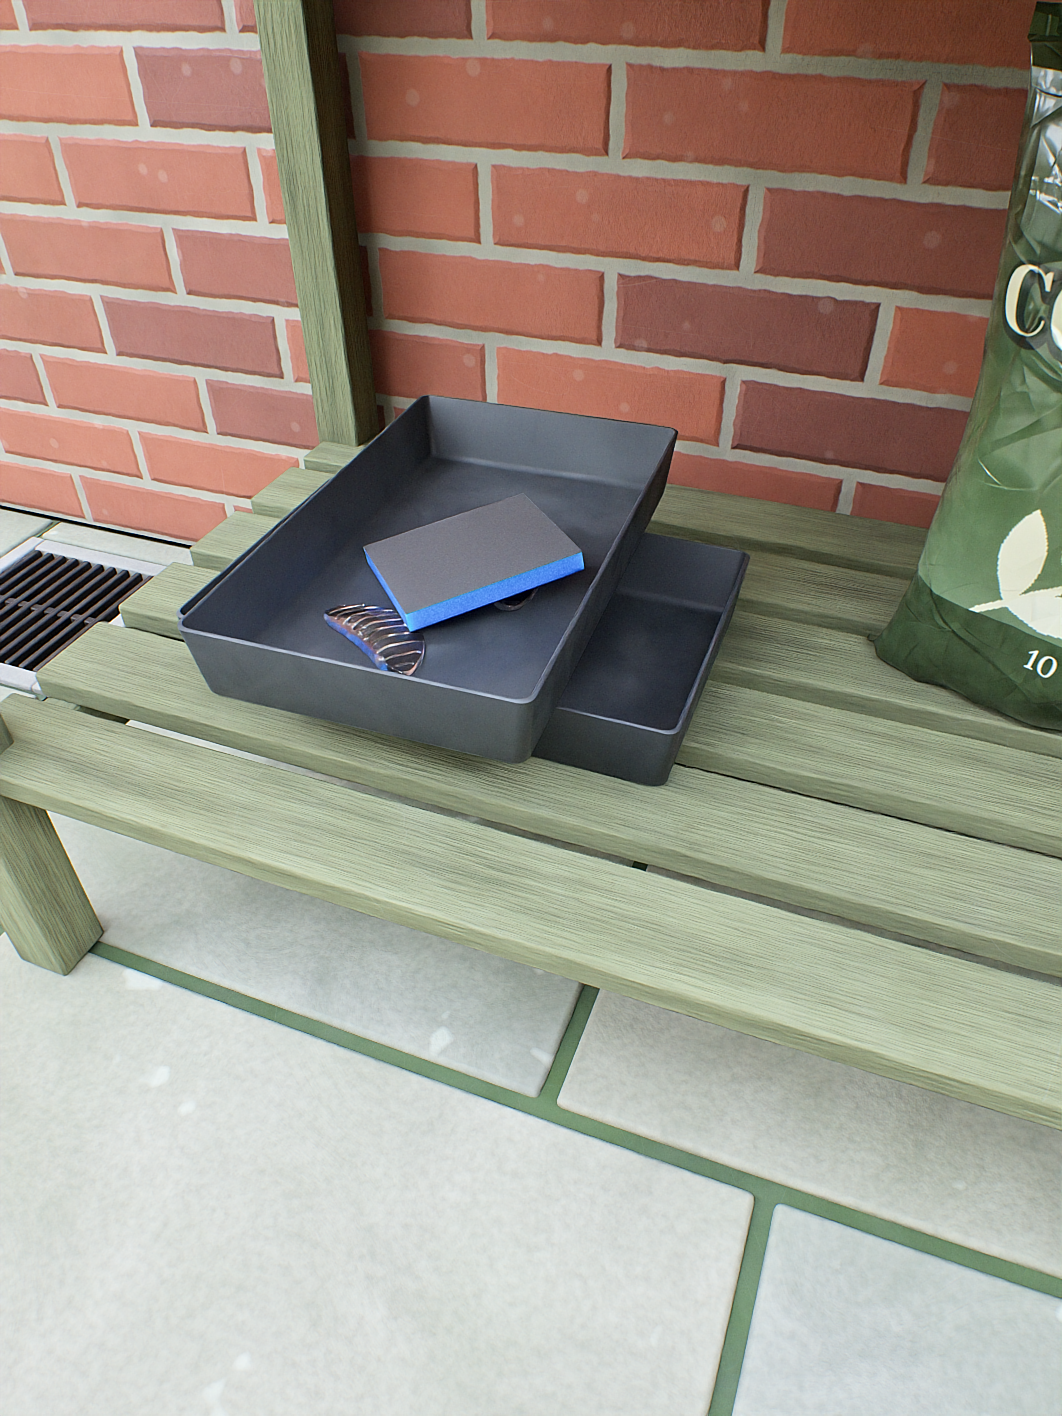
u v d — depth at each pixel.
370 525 0.715
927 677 0.649
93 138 0.899
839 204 0.718
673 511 0.843
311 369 0.905
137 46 0.830
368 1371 0.524
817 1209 0.595
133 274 0.977
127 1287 0.556
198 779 0.592
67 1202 0.593
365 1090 0.651
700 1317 0.545
